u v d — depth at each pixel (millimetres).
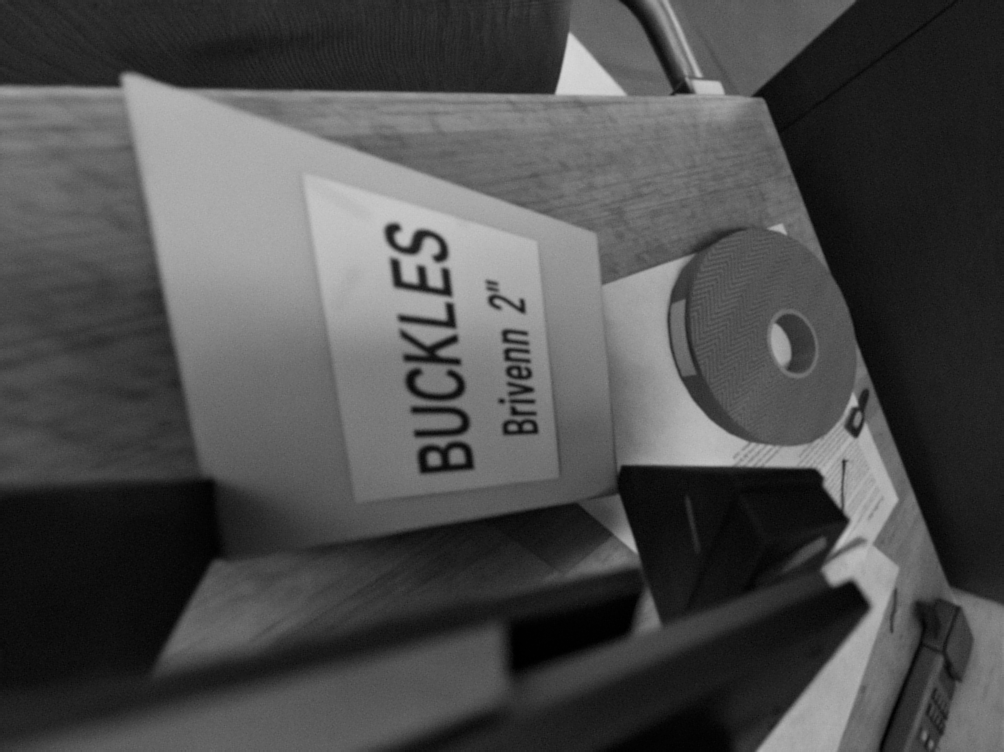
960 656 494
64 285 80
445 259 96
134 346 86
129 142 84
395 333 90
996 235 251
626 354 172
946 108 220
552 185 147
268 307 76
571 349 119
